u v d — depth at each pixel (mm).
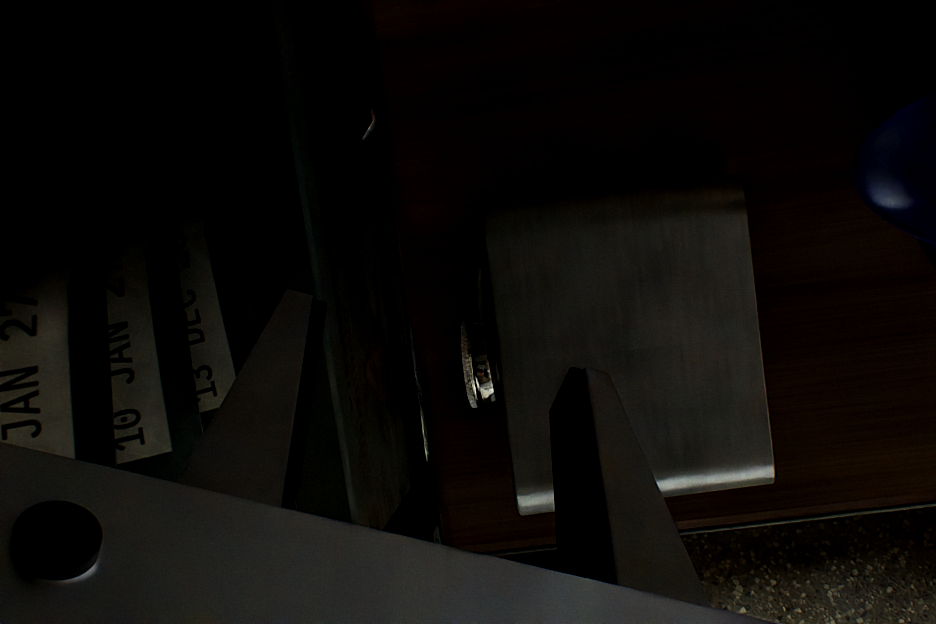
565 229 397
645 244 396
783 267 417
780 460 424
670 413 400
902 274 413
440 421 436
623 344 400
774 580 1236
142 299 582
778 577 1235
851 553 1225
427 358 434
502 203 406
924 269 412
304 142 721
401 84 425
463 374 405
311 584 100
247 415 144
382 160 1125
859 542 1223
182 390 592
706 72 413
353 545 104
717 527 431
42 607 91
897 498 421
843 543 1225
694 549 1242
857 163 289
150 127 714
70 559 93
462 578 105
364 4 425
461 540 439
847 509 424
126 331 577
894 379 417
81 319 507
